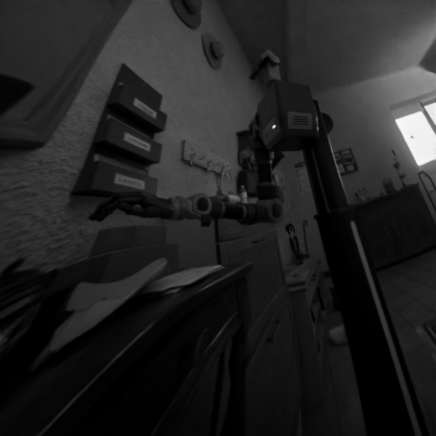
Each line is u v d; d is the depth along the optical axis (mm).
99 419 175
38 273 239
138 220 554
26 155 346
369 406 342
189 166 979
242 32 2622
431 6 3028
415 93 4007
